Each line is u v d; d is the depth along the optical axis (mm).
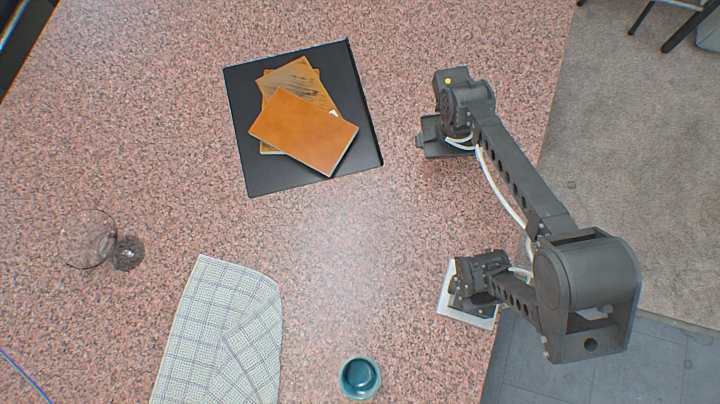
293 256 1086
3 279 1084
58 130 1180
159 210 1120
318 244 1092
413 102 1182
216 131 1171
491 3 1254
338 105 1180
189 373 1020
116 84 1211
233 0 1271
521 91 1184
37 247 1102
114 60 1230
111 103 1197
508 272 833
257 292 1063
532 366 1688
